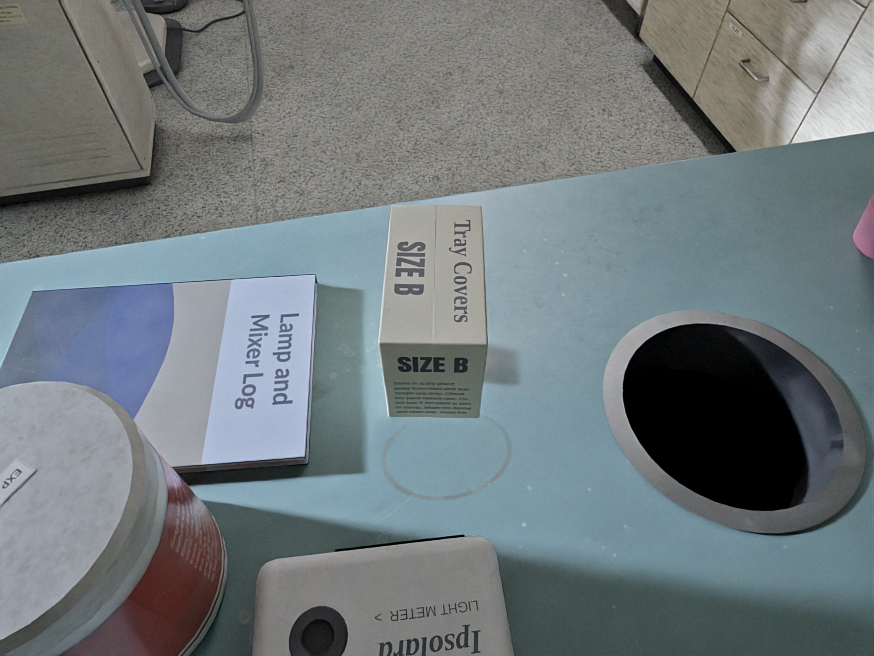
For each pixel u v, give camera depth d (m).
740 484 0.615
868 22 1.280
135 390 0.390
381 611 0.275
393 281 0.349
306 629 0.270
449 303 0.339
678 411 0.707
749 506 0.604
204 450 0.364
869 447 0.378
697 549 0.340
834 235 0.491
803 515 0.350
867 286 0.458
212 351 0.408
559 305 0.447
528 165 1.891
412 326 0.329
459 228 0.375
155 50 1.721
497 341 0.428
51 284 0.461
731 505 0.633
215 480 0.366
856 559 0.337
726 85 1.755
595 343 0.426
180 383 0.393
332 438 0.382
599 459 0.373
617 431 0.383
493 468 0.370
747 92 1.675
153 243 0.487
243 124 2.025
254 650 0.269
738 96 1.714
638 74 2.206
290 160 1.909
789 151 0.557
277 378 0.395
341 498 0.359
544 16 2.470
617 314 0.442
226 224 1.734
